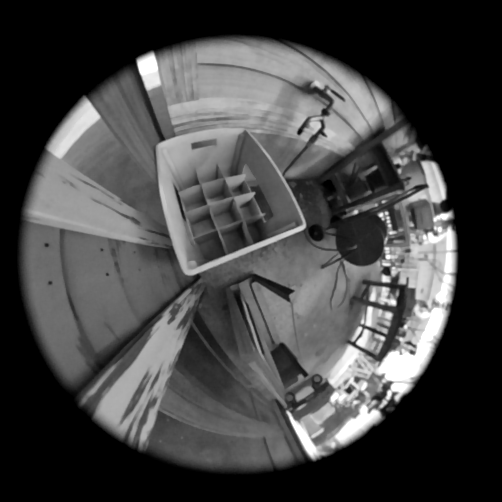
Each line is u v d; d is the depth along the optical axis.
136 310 0.134
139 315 0.135
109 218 0.104
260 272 0.760
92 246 0.078
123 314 0.100
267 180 0.260
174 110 0.120
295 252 0.822
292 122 0.242
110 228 0.106
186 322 0.247
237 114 0.198
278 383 0.271
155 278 0.238
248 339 0.201
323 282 0.885
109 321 0.072
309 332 0.849
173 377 0.169
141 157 0.102
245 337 0.211
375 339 1.429
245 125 0.255
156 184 0.183
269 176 0.244
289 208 0.237
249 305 0.683
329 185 0.999
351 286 1.022
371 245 0.384
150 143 0.134
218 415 0.146
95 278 0.074
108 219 0.102
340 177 0.741
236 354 0.703
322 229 0.695
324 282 0.888
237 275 0.730
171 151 0.199
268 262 0.774
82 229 0.056
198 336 0.491
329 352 0.953
